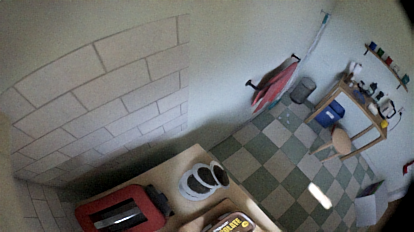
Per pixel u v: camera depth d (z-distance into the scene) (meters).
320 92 1.580
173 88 0.417
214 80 0.513
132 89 0.336
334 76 1.287
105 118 0.354
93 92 0.281
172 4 0.231
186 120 0.625
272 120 1.666
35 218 0.237
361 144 1.098
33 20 0.130
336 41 1.047
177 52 0.326
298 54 0.982
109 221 0.312
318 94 1.623
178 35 0.292
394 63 0.420
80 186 0.582
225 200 0.466
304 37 0.788
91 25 0.189
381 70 0.629
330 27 1.020
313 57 1.448
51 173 0.382
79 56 0.213
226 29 0.352
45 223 0.255
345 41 0.939
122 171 0.697
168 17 0.249
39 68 0.183
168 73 0.361
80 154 0.402
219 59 0.436
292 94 1.812
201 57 0.386
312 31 0.823
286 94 1.906
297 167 1.259
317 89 1.607
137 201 0.355
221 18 0.314
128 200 0.392
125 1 0.188
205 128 0.872
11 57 0.141
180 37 0.297
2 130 0.098
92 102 0.297
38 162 0.313
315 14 0.629
